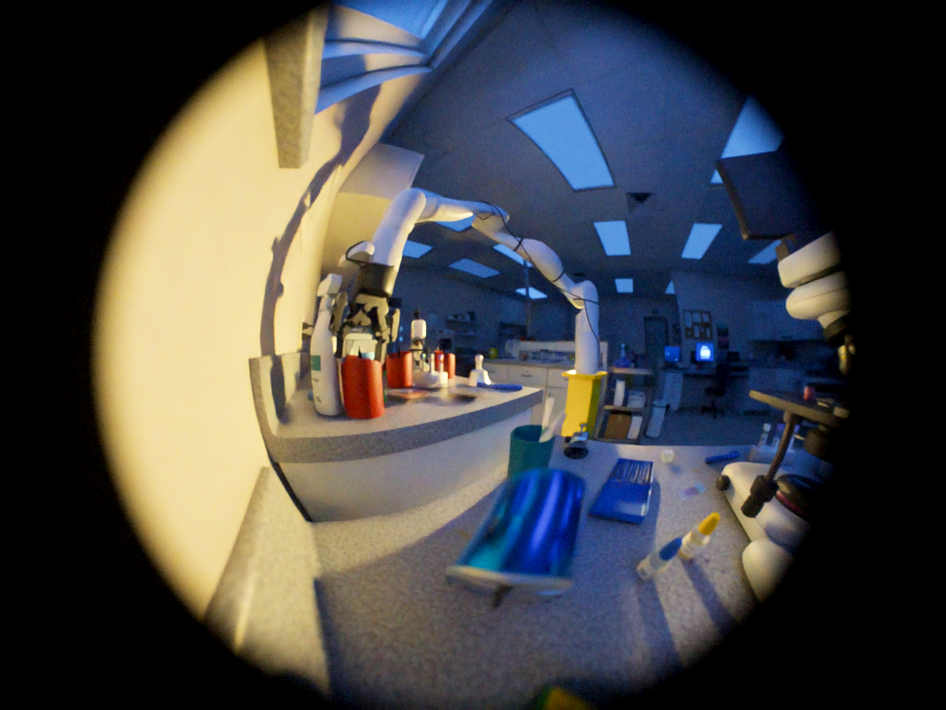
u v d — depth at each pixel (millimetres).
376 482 215
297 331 447
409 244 2754
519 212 1872
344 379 254
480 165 1049
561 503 80
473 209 395
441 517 189
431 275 4071
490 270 4102
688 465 99
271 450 95
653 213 787
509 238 531
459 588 57
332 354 246
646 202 707
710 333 1010
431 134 561
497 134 585
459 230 2438
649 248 1533
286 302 251
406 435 256
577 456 329
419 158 523
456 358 4103
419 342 852
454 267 3945
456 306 4603
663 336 3414
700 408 1130
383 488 222
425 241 2699
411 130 464
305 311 599
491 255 3299
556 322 6346
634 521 79
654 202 611
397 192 515
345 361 251
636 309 4104
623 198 891
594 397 575
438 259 3466
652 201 626
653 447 242
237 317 52
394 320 340
